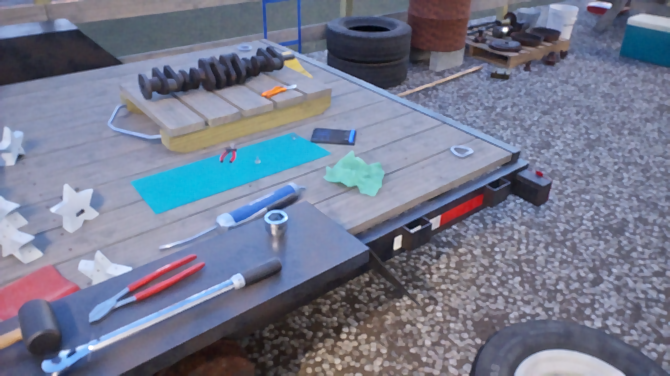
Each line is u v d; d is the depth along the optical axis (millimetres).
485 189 1963
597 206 2802
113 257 1476
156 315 951
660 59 5041
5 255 1457
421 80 4501
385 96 2626
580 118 3855
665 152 3395
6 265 1435
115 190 1787
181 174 1888
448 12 4440
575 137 3562
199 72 2212
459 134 2253
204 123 2016
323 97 2375
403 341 1947
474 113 3888
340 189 1830
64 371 854
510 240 2515
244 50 3240
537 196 2021
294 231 1237
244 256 1151
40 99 2479
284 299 1068
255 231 1233
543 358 1686
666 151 3409
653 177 3098
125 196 1756
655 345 1961
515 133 3595
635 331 2021
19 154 1967
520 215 2707
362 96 2619
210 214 1675
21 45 2652
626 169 3178
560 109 4000
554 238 2539
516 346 1686
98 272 1303
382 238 1669
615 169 3174
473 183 1963
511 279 2268
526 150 3370
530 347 1696
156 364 916
